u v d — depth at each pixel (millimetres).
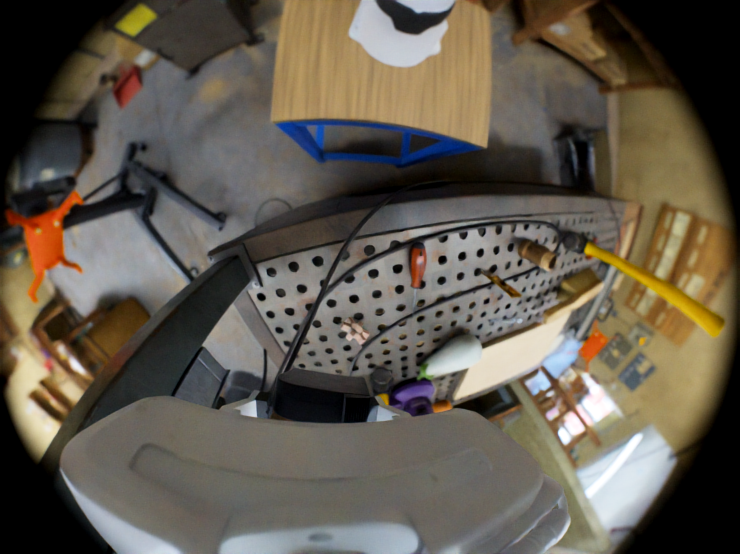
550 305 410
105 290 964
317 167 894
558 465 625
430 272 304
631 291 862
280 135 772
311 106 249
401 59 198
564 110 655
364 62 210
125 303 976
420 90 245
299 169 886
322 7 127
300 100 240
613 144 655
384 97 252
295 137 378
